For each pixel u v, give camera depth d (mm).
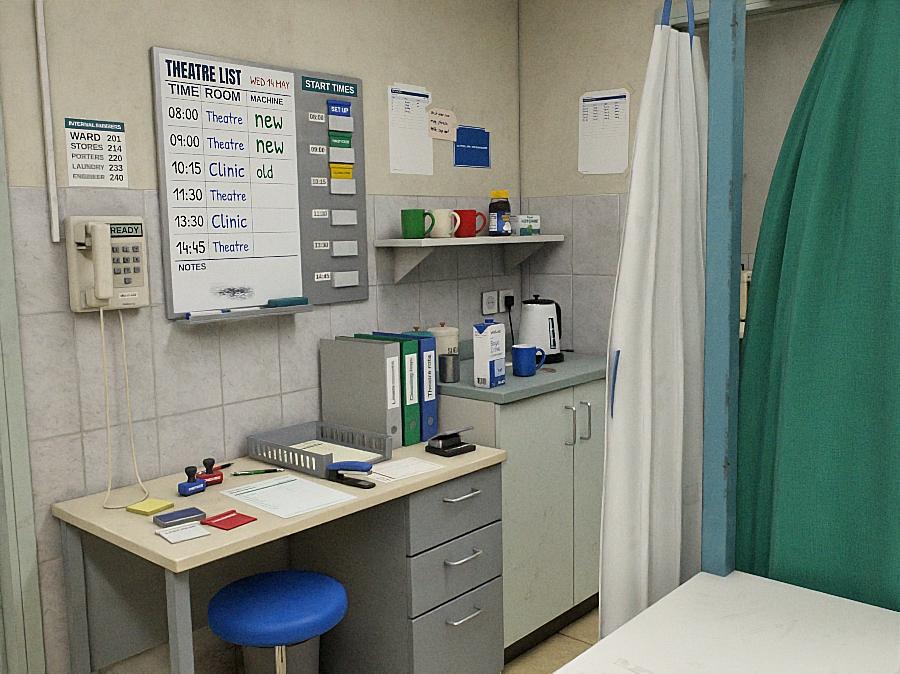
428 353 2608
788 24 4295
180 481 2251
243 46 2409
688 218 1016
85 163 2091
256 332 2501
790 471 960
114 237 2115
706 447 979
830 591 961
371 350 2511
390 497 2147
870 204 888
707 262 956
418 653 2288
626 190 3084
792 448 956
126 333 2202
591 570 2984
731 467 976
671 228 981
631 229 928
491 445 2572
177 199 2267
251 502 2063
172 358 2304
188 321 2248
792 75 4307
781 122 4366
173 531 1857
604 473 936
